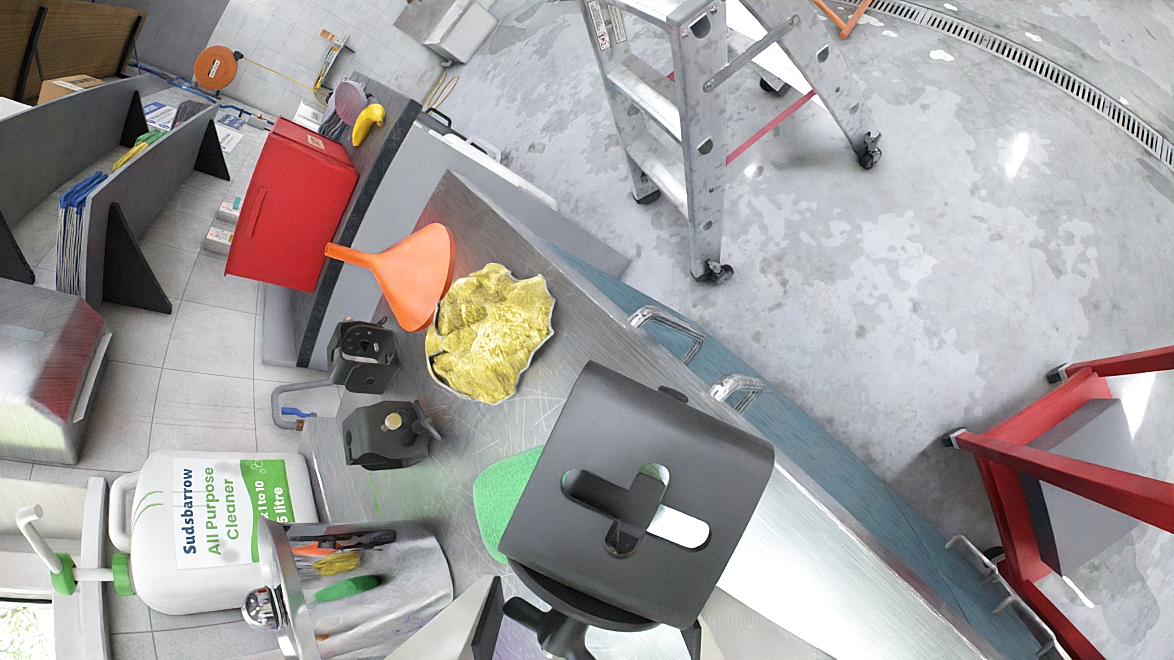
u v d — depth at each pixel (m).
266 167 0.448
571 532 0.076
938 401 0.732
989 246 0.694
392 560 0.227
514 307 0.243
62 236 0.185
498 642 0.228
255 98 1.815
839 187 0.947
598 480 0.139
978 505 0.621
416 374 0.333
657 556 0.074
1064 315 0.554
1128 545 0.310
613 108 0.889
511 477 0.190
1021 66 0.607
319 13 1.754
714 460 0.078
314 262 0.608
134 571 0.132
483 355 0.233
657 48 1.417
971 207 0.727
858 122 0.752
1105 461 0.297
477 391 0.257
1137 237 0.402
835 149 0.963
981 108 0.704
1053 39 0.512
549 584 0.078
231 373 0.519
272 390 0.576
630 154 1.017
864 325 0.867
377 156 0.558
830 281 0.933
